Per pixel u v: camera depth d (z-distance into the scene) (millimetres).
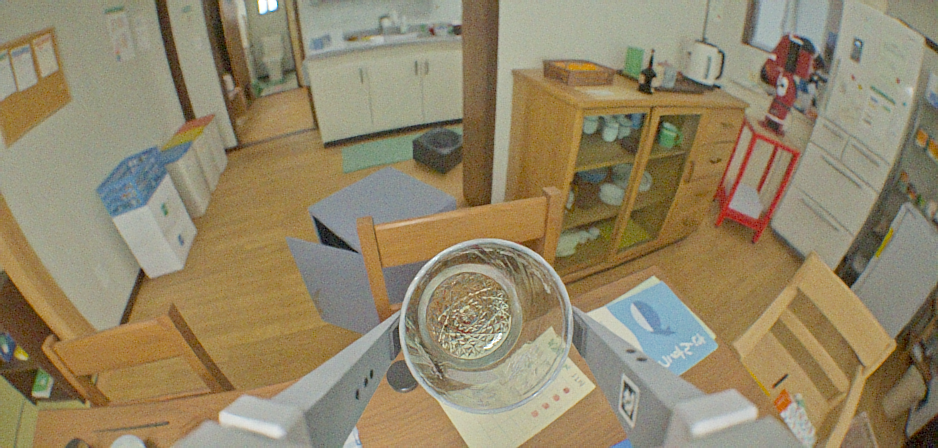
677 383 73
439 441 409
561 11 1078
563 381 470
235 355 1240
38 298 683
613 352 103
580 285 1528
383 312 666
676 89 1047
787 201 1562
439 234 612
